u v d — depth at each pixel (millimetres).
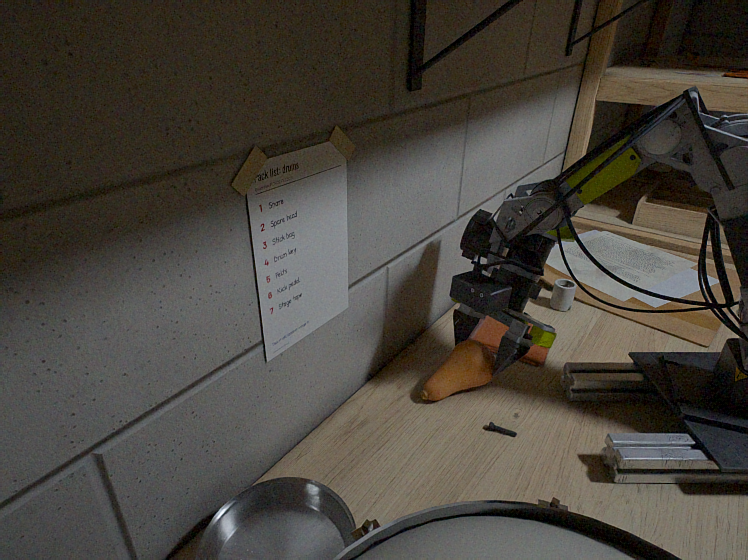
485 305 625
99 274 352
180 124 367
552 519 370
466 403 691
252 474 572
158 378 422
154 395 424
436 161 702
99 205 338
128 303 377
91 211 335
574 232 623
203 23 359
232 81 392
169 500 477
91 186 330
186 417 461
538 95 948
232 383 498
